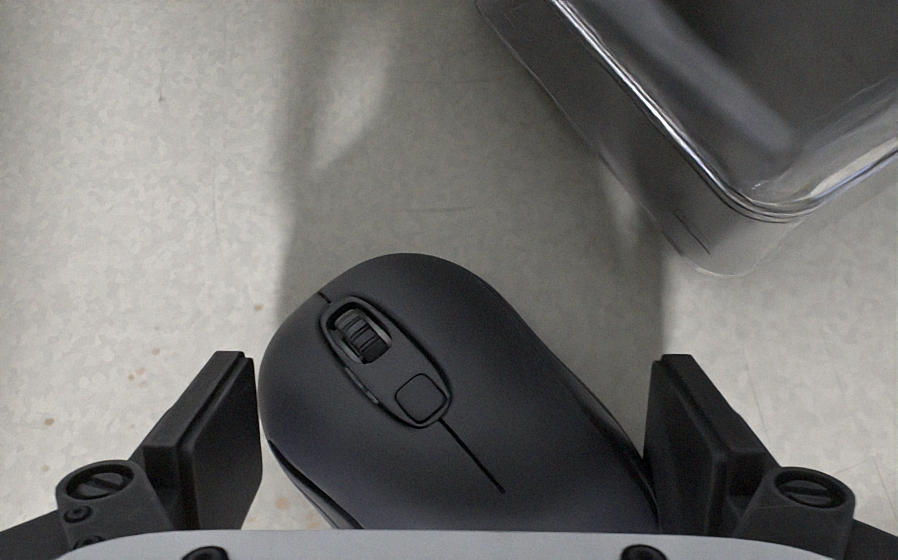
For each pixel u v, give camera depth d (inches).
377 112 8.14
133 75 8.56
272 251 7.58
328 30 8.62
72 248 7.74
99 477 4.28
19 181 8.11
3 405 7.13
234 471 5.37
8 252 7.78
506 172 7.75
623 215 7.47
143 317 7.39
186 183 7.95
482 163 7.81
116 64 8.64
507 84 8.17
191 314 7.37
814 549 3.63
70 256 7.71
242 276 7.49
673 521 5.22
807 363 6.78
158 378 7.14
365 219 7.65
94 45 8.77
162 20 8.85
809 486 4.18
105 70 8.61
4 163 8.21
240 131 8.16
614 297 7.14
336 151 7.98
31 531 4.11
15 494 6.80
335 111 8.18
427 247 7.48
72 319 7.43
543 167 7.74
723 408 4.84
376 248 7.51
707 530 4.56
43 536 4.07
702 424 4.74
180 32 8.76
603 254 7.32
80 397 7.11
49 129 8.35
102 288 7.54
